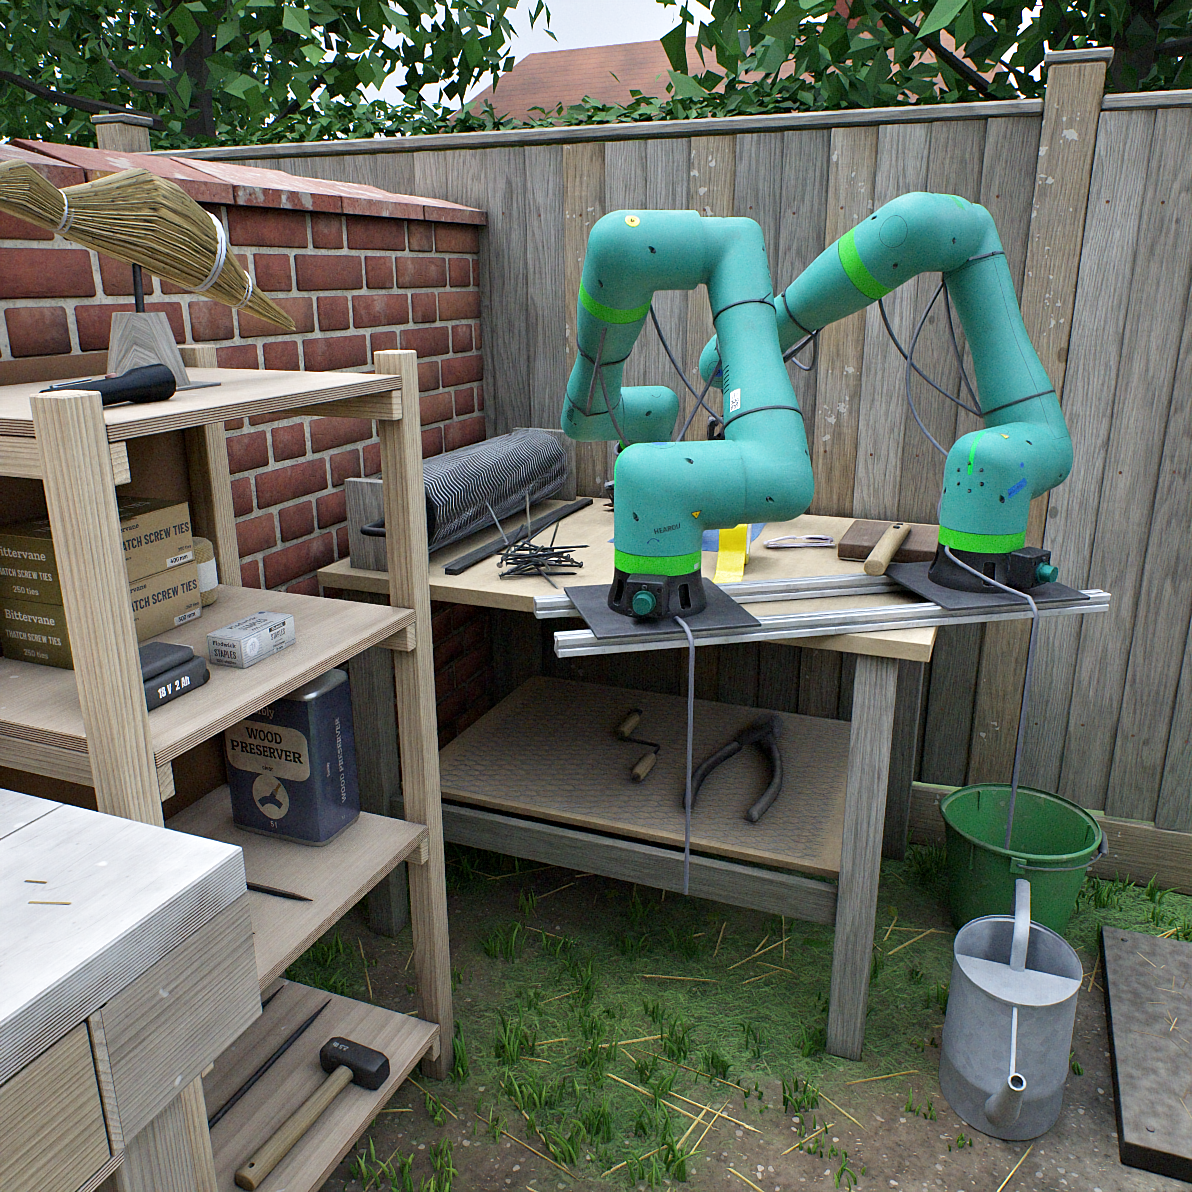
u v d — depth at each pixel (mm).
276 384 1305
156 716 1158
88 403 947
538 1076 1797
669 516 1509
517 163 2417
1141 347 2041
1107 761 2296
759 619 1570
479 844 2032
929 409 2225
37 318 1412
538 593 1799
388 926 2164
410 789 1625
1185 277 1985
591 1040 1881
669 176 2293
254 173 1859
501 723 2385
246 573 1863
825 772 2155
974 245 1723
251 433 1838
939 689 2386
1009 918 1797
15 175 1052
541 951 2128
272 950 1332
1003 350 1761
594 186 2364
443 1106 1729
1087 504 2162
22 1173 715
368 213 2043
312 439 1999
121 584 1006
